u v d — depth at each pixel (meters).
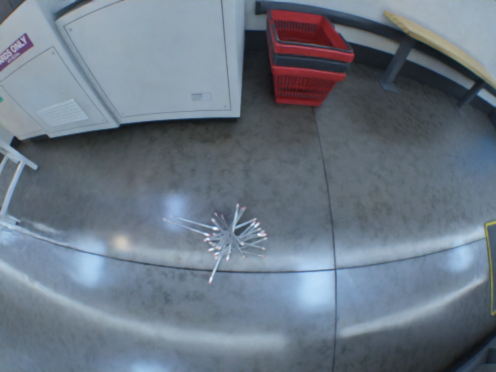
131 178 0.726
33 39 0.261
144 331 0.503
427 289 0.528
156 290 0.564
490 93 0.817
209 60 0.490
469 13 0.388
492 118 0.972
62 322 0.472
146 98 0.613
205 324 0.525
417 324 0.475
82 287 0.545
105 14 0.304
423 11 0.568
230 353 0.486
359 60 1.041
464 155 0.793
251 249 0.623
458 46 0.646
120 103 0.619
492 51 0.489
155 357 0.467
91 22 0.311
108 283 0.561
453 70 0.838
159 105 0.651
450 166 0.756
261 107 0.864
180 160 0.755
